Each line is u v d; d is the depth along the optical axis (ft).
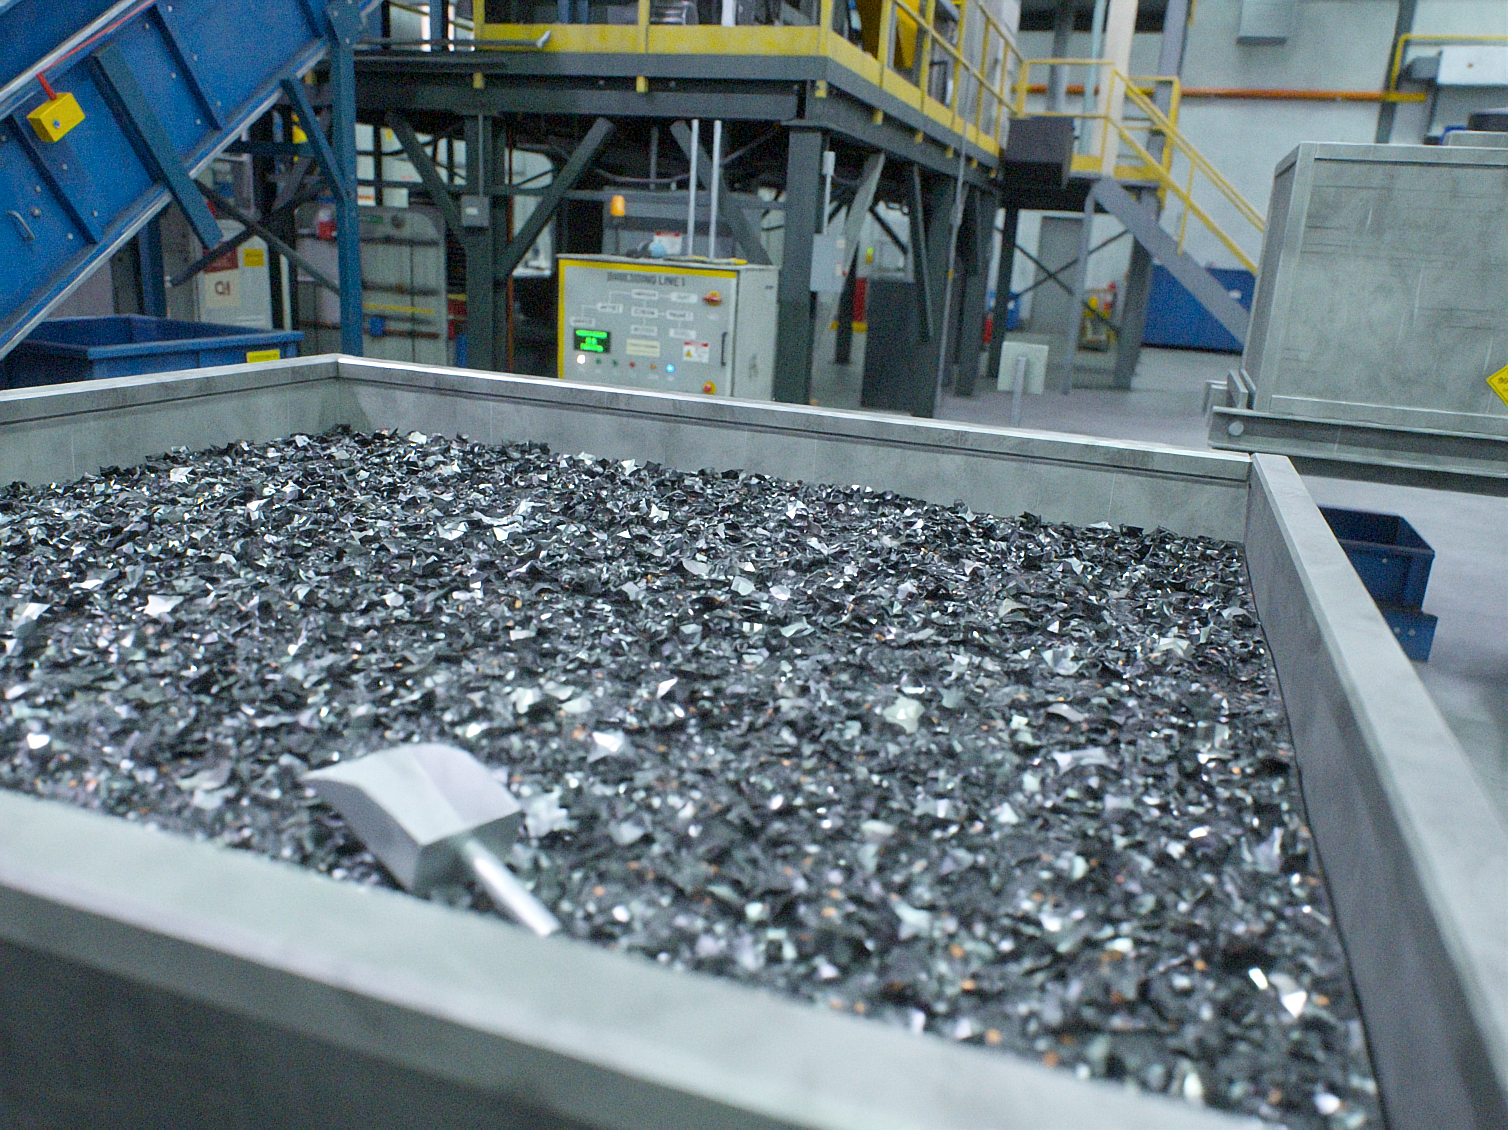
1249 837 4.307
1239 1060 3.076
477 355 21.850
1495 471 12.274
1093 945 3.571
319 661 4.928
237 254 21.341
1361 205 12.052
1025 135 36.487
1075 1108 1.964
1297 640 5.550
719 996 2.194
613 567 6.631
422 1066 2.194
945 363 41.017
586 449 10.520
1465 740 12.635
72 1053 2.873
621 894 3.648
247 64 15.717
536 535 7.024
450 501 8.203
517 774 4.270
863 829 4.028
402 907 2.411
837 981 3.337
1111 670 5.704
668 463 10.290
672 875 3.665
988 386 42.379
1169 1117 1.957
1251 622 6.792
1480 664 15.163
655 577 6.520
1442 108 62.103
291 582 5.954
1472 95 61.528
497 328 22.120
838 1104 1.939
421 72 21.000
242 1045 2.666
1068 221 70.430
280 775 4.083
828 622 6.038
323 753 4.290
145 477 8.179
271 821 3.872
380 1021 2.201
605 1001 2.159
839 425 9.660
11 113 12.519
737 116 19.231
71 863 2.494
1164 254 39.291
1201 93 65.520
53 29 13.164
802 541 7.832
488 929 2.355
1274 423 12.890
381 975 2.200
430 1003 2.155
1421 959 2.732
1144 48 66.395
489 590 6.058
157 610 5.540
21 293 13.095
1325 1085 3.014
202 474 8.737
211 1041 2.697
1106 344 59.931
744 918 3.571
